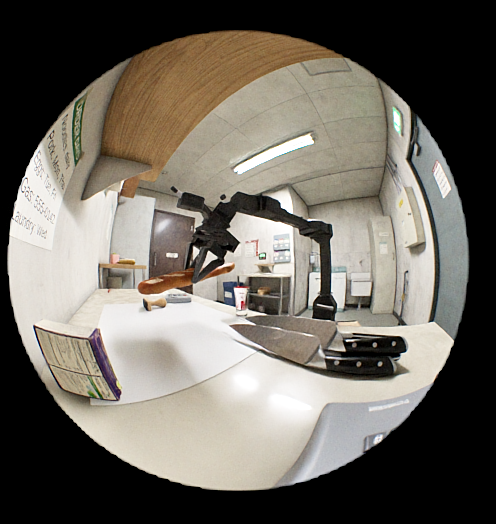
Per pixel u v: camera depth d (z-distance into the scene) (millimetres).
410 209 611
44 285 59
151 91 87
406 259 1011
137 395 68
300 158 1578
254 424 60
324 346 145
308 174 1926
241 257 3021
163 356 153
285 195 2343
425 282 494
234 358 170
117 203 1194
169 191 2500
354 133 795
